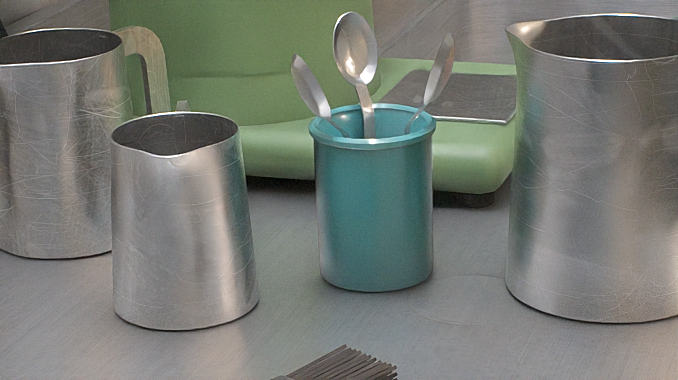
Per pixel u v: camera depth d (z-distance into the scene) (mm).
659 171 821
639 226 827
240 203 855
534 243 852
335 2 1052
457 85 1103
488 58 1615
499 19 1605
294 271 924
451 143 1001
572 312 846
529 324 847
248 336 845
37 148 933
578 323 846
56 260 951
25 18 1250
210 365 815
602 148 817
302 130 1033
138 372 810
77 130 932
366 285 889
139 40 1006
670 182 825
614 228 827
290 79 1046
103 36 985
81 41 994
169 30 1040
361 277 888
